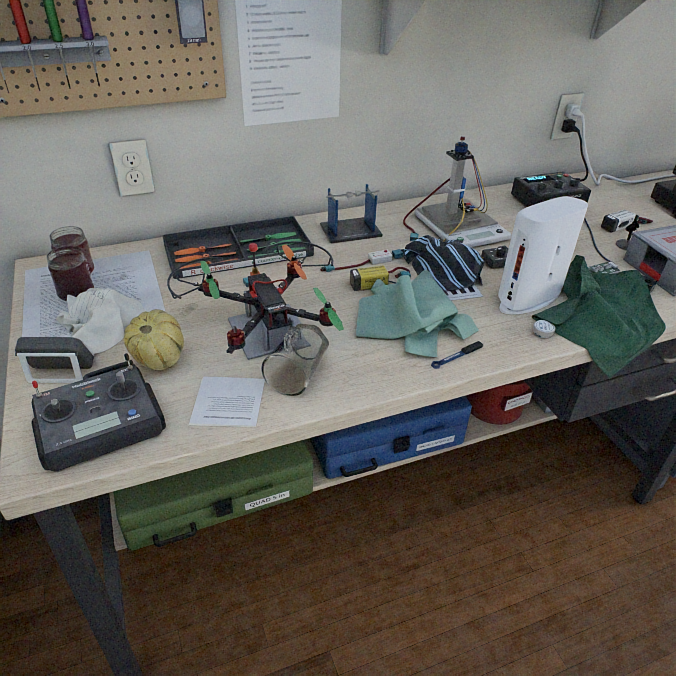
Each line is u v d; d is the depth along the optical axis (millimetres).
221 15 1120
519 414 1690
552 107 1520
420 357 1021
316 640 1384
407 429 1495
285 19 1164
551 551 1580
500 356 1028
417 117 1397
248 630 1399
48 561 1523
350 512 1660
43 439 805
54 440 804
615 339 1068
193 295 1150
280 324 994
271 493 1413
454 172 1311
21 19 969
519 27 1355
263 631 1398
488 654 1369
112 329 1032
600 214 1465
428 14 1261
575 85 1505
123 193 1246
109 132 1170
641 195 1651
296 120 1294
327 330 1074
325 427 918
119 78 1100
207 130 1237
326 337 1058
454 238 1311
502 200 1513
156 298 1138
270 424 891
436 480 1754
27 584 1474
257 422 893
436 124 1426
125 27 1056
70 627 1394
